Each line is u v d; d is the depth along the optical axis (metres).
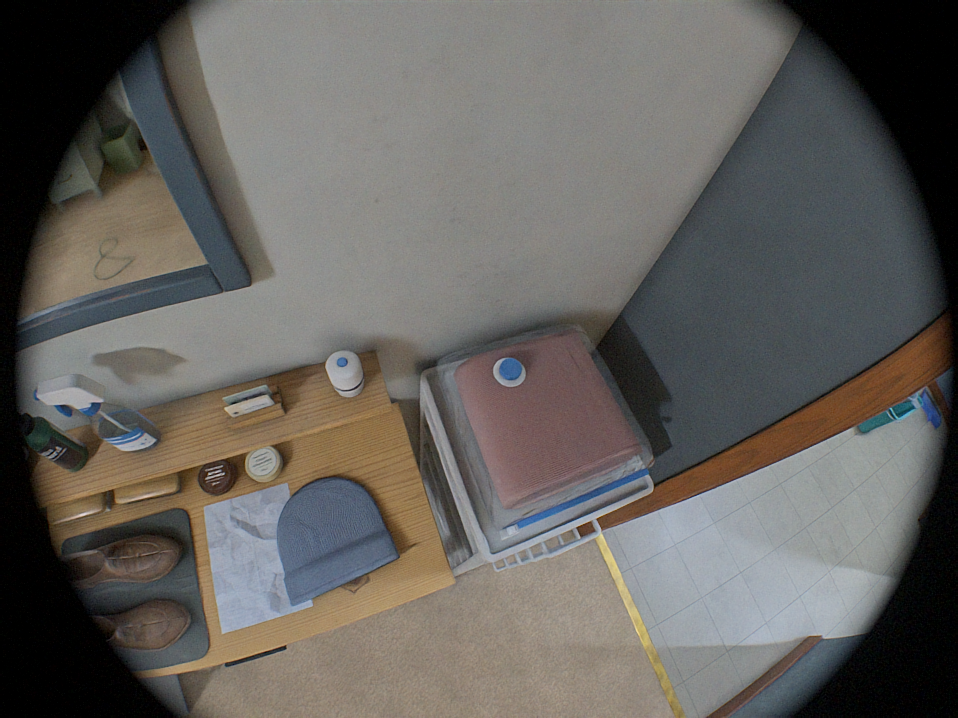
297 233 0.483
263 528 0.782
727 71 0.492
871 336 0.503
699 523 1.681
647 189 0.654
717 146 0.619
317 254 0.523
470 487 0.767
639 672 1.365
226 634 0.677
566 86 0.444
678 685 1.352
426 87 0.391
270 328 0.607
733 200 0.658
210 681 1.162
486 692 1.283
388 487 0.860
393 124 0.413
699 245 0.754
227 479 0.795
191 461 0.612
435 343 0.826
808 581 1.600
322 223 0.485
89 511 0.697
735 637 1.458
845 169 0.475
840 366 0.557
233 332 0.582
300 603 0.715
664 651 1.411
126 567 0.654
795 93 0.502
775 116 0.544
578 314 0.955
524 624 1.409
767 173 0.587
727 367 0.765
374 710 1.209
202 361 0.607
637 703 1.310
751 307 0.683
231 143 0.362
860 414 0.528
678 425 0.936
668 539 1.631
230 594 0.712
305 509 0.799
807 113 0.497
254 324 0.586
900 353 0.457
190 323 0.532
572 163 0.550
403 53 0.354
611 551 1.579
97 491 0.568
